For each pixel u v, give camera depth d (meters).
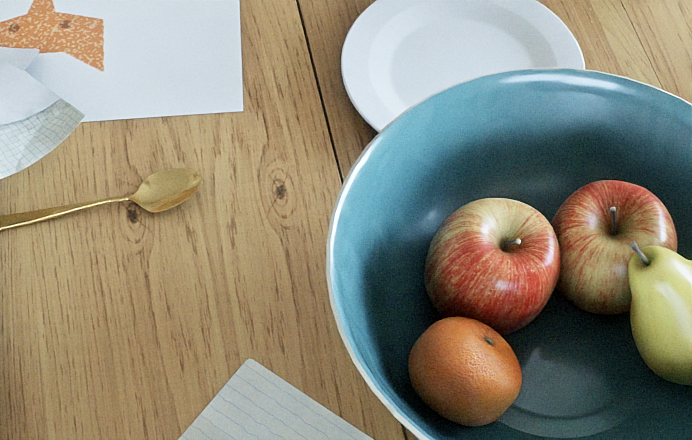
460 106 0.646
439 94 0.635
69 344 0.651
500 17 0.785
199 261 0.683
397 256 0.646
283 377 0.640
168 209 0.704
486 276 0.589
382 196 0.630
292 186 0.715
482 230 0.599
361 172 0.609
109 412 0.627
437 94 0.634
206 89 0.759
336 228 0.584
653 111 0.646
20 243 0.689
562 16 0.801
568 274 0.616
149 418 0.625
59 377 0.639
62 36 0.786
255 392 0.634
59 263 0.681
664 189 0.662
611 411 0.619
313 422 0.624
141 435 0.619
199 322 0.660
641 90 0.642
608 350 0.642
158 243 0.690
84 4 0.804
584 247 0.603
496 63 0.766
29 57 0.760
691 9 0.808
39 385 0.635
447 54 0.770
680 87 0.765
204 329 0.657
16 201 0.707
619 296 0.609
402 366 0.611
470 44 0.775
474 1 0.789
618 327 0.651
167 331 0.656
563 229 0.613
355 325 0.575
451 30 0.782
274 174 0.720
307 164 0.725
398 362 0.610
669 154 0.652
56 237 0.692
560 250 0.615
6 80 0.734
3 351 0.647
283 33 0.789
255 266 0.682
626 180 0.673
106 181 0.716
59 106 0.714
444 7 0.789
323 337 0.655
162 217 0.701
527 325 0.651
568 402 0.624
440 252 0.607
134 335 0.654
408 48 0.772
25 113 0.708
